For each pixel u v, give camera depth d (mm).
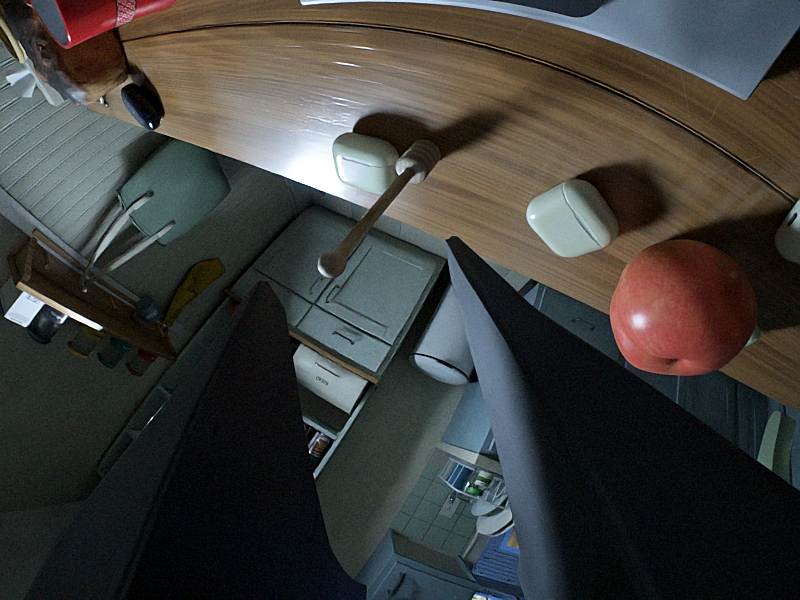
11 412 456
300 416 63
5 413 436
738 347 71
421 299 1356
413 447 1228
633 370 864
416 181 166
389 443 1241
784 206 65
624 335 120
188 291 1072
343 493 1089
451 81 130
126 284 823
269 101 204
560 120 116
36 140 399
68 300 558
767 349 110
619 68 82
